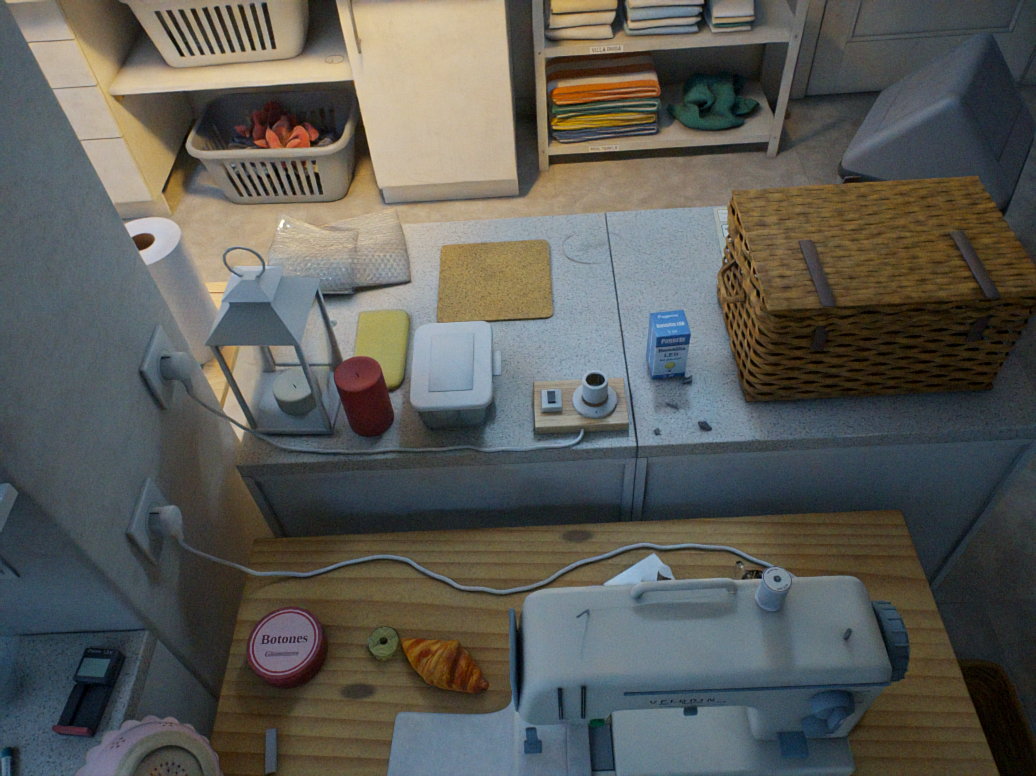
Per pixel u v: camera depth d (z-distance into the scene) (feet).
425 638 3.726
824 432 3.933
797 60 10.395
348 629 3.776
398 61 8.263
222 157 9.266
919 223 3.883
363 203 9.893
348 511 4.396
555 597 2.790
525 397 4.181
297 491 4.239
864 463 4.138
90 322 3.153
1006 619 6.137
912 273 3.667
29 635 3.495
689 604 2.746
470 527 4.546
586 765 3.057
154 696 3.501
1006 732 4.930
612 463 4.057
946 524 4.616
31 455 2.751
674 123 10.028
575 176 9.996
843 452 4.021
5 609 3.331
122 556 3.299
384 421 4.035
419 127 8.839
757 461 4.107
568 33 8.866
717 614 2.717
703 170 9.924
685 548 3.943
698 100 9.855
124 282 3.427
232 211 9.942
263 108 9.806
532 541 4.015
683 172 9.922
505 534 4.049
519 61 10.366
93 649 3.352
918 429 3.913
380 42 8.109
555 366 4.305
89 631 3.505
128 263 3.469
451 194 9.788
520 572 3.911
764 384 4.112
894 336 3.705
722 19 8.754
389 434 4.078
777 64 10.460
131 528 3.339
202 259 9.390
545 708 2.749
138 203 9.805
